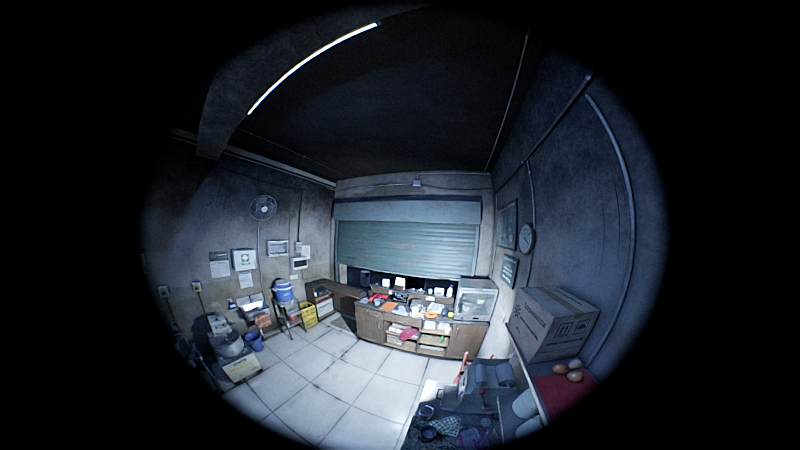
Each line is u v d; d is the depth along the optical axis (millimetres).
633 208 139
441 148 1685
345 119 1113
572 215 463
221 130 470
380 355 1647
